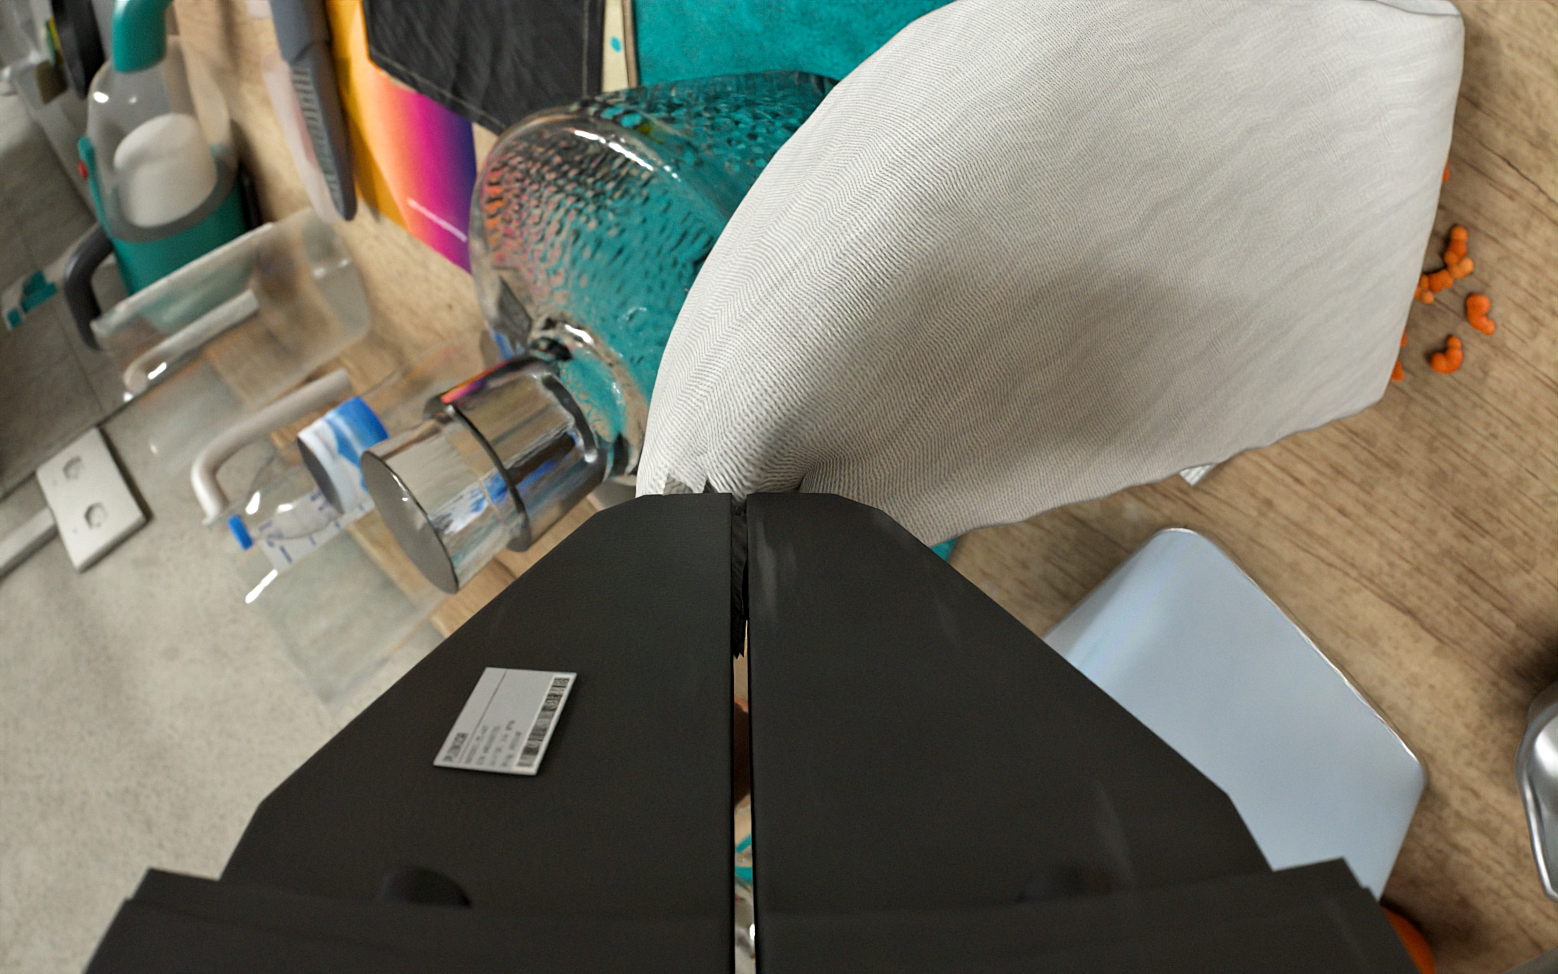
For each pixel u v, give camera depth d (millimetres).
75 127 1295
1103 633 245
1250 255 147
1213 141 139
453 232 485
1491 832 230
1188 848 58
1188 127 136
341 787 63
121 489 774
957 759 68
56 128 1304
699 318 138
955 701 75
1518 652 200
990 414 129
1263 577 258
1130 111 130
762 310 119
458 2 360
